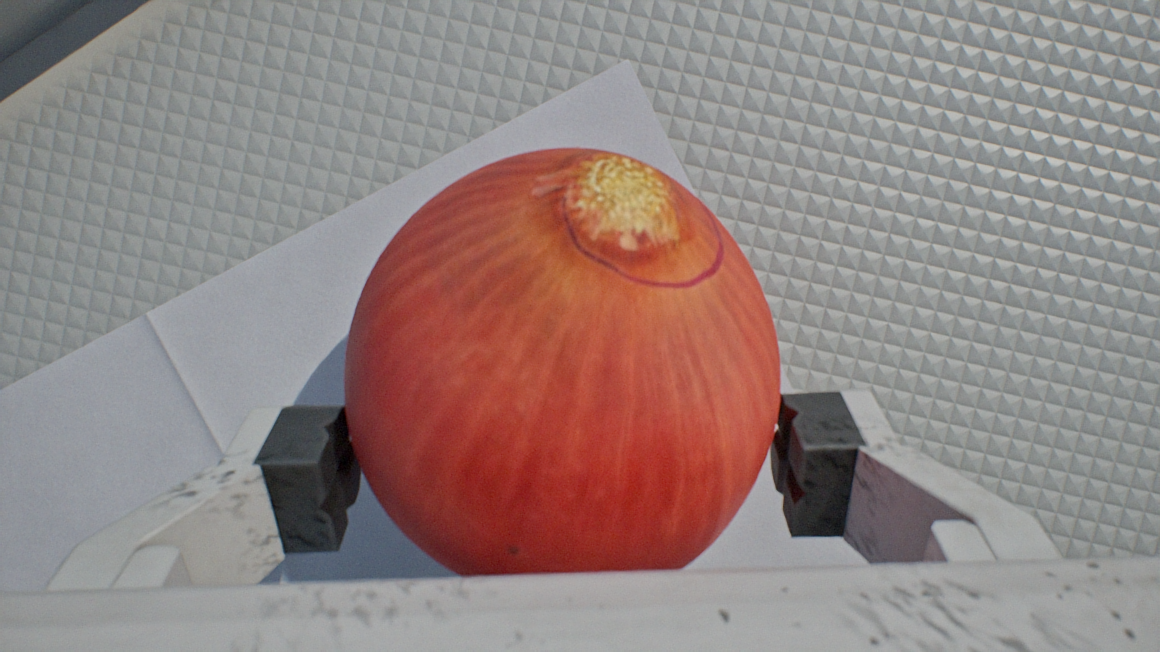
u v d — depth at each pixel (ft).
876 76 0.558
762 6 0.556
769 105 0.561
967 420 0.577
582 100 0.563
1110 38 0.552
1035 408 0.575
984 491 0.361
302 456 0.396
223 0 0.564
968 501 0.355
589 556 0.366
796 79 0.559
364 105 0.568
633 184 0.335
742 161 0.565
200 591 0.287
